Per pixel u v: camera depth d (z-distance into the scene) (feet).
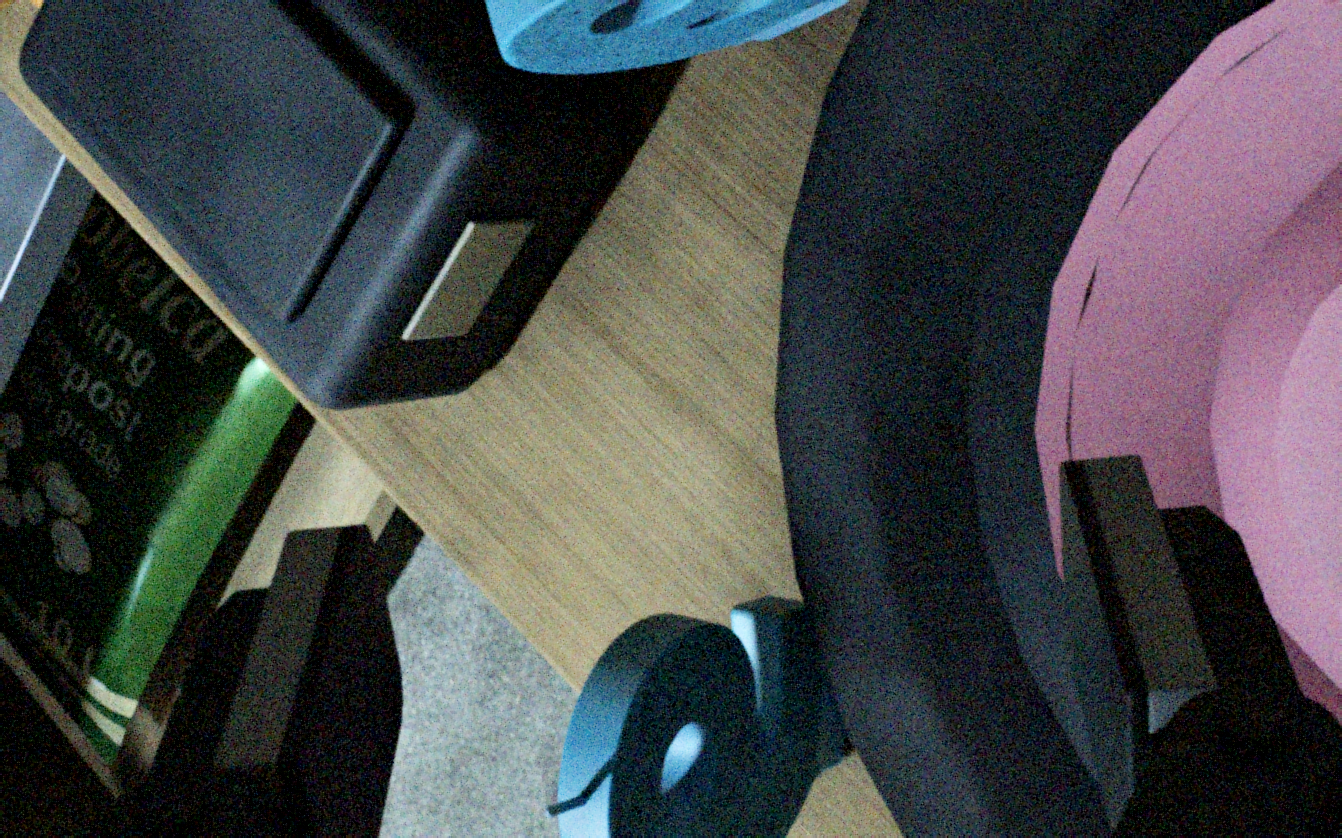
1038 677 1.095
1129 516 0.606
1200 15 0.992
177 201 1.372
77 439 5.050
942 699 1.111
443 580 5.454
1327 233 0.955
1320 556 0.943
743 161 1.325
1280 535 0.965
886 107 1.097
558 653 1.443
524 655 5.327
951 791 1.112
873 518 1.122
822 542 1.144
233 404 4.866
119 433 4.986
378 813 0.639
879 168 1.101
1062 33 1.054
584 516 1.420
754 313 1.331
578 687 1.437
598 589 1.419
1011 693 1.102
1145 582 0.578
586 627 1.428
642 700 1.131
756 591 1.349
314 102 1.298
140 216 1.632
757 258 1.326
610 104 1.345
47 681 5.456
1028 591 1.081
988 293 1.088
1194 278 1.007
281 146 1.317
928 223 1.096
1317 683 1.000
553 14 1.106
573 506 1.425
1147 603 0.570
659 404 1.378
